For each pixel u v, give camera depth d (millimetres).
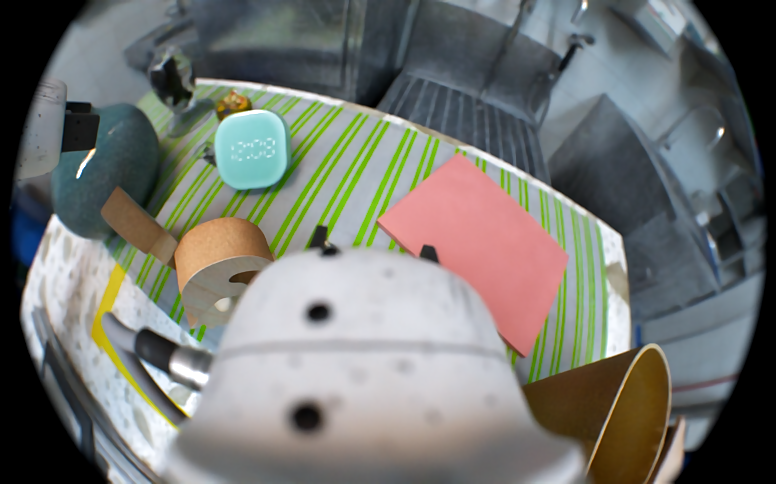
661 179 306
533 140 693
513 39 515
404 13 530
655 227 343
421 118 839
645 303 676
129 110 137
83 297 123
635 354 72
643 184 372
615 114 484
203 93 328
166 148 257
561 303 254
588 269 289
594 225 339
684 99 294
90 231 114
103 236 137
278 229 237
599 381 80
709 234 447
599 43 397
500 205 292
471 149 350
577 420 70
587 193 621
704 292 366
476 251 254
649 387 79
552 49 514
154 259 187
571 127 734
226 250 97
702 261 266
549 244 280
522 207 300
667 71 281
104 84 380
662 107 401
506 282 243
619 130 470
